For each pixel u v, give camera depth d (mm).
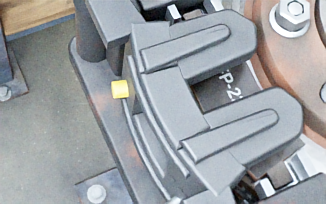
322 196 447
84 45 574
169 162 514
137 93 465
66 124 1365
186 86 463
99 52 583
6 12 1224
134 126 533
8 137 1341
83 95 1399
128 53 497
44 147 1338
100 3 490
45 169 1317
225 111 457
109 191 1295
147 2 508
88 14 522
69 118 1372
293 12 495
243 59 486
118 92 527
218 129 443
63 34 1464
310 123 491
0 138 1339
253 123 447
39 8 1234
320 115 480
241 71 508
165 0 511
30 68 1418
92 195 1277
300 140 485
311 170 461
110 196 1290
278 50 502
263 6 520
